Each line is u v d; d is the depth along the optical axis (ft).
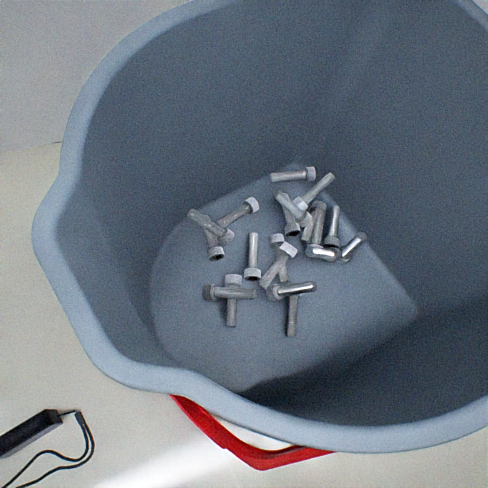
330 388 1.336
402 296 1.593
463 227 1.256
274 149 1.552
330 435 0.544
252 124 1.317
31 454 1.212
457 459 1.392
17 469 1.192
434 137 1.204
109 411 1.289
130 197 1.029
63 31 1.226
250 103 1.214
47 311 1.381
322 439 0.541
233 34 0.946
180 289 1.469
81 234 0.684
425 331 1.282
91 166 0.719
